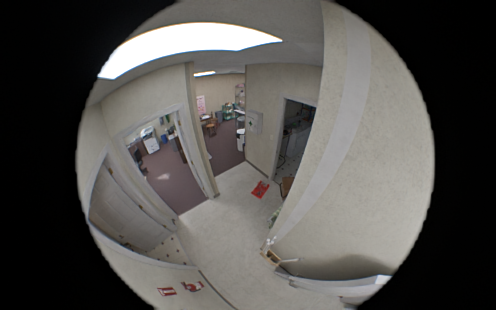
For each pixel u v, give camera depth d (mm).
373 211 205
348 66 136
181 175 3016
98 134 308
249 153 3261
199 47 510
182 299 307
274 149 2419
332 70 173
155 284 241
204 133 5012
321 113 257
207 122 5505
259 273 1350
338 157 269
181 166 3304
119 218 670
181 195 2505
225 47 635
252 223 2143
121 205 729
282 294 971
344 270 344
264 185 2911
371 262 183
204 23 194
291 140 3424
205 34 315
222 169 3292
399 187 123
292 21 198
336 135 250
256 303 833
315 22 153
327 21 76
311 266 639
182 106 1177
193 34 272
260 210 2379
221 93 5350
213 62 1290
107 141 502
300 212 491
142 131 3132
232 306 725
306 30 250
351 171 248
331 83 195
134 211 939
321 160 317
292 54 788
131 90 569
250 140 2958
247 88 2197
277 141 2266
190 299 387
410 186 86
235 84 5538
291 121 3753
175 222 1938
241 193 2704
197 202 2418
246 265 1470
